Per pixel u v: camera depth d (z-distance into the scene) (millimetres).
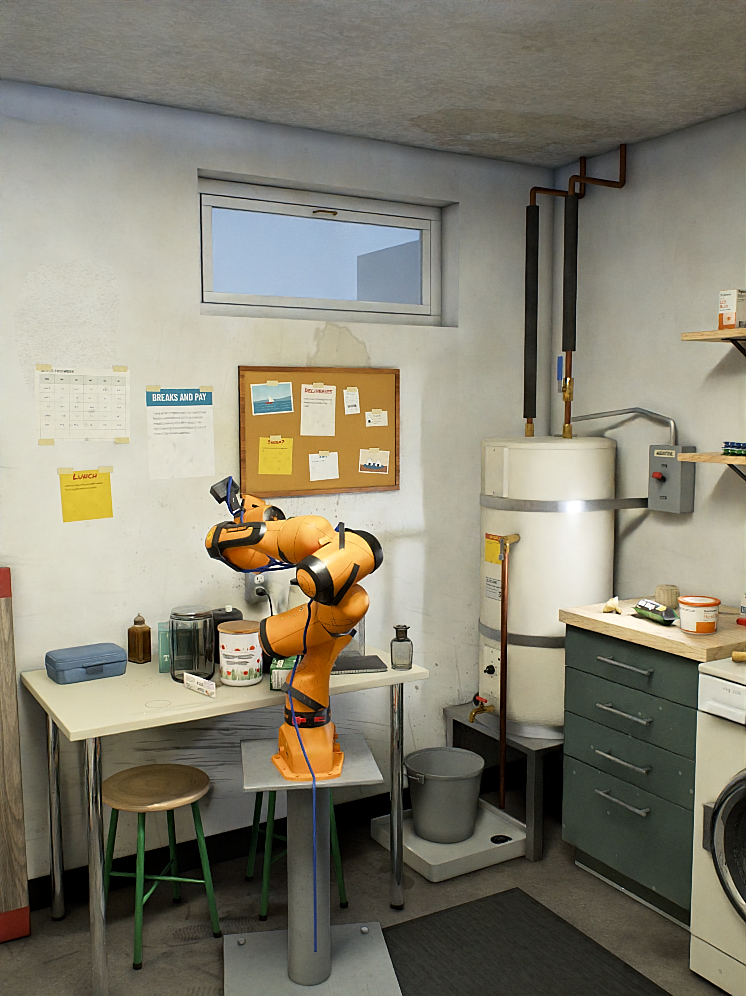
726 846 2388
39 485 2801
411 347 3420
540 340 3720
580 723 3030
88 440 2862
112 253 2855
